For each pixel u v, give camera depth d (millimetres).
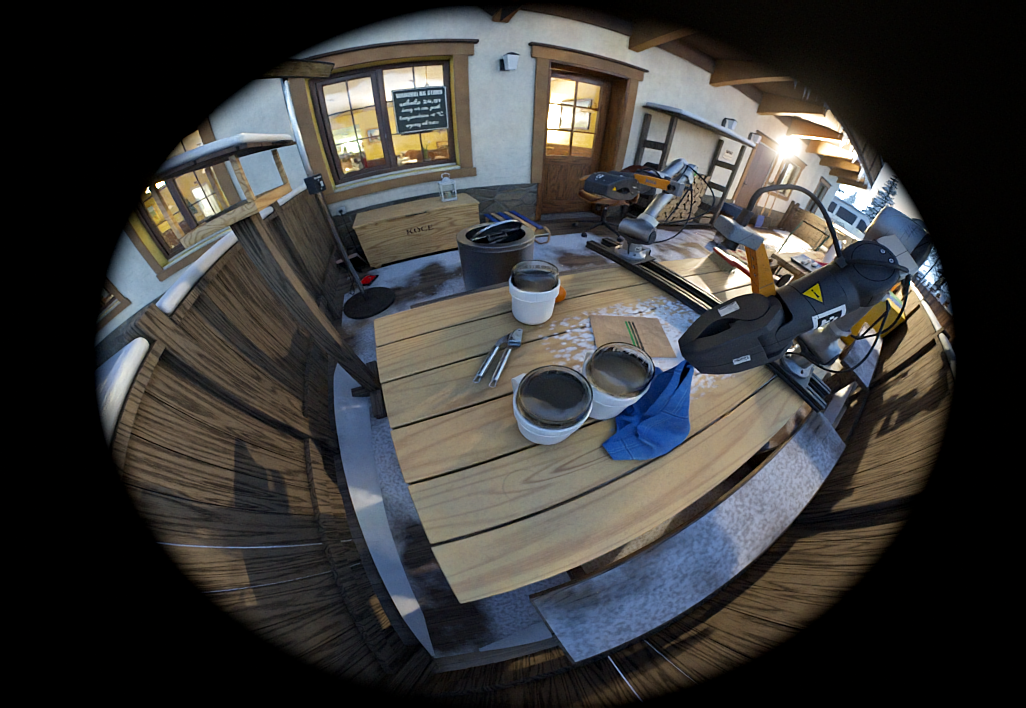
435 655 453
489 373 516
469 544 308
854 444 708
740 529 501
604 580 451
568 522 335
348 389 1230
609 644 314
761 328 201
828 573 232
